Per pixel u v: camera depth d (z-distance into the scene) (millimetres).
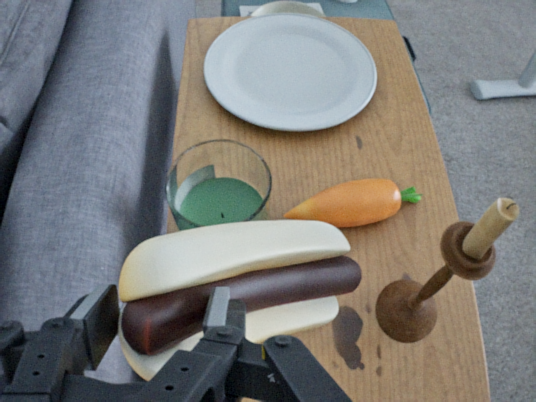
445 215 422
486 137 1278
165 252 162
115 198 381
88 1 501
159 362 166
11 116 381
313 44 528
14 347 128
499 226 213
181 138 466
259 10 836
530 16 1643
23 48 382
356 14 941
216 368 113
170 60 601
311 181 440
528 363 940
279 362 120
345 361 356
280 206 427
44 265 330
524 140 1278
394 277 392
